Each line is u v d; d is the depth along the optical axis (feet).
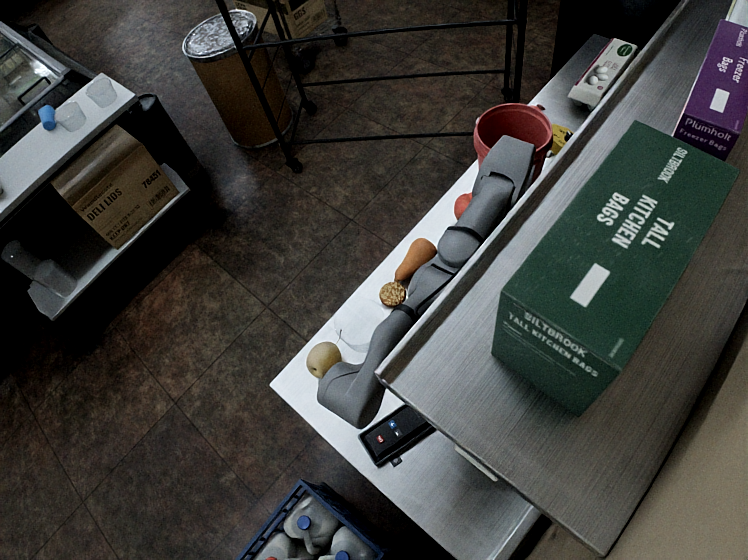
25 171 5.527
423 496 2.855
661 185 1.185
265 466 6.058
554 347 1.135
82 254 7.153
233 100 8.074
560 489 1.274
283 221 8.034
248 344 6.997
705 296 1.455
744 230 1.537
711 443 0.995
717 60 1.475
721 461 0.874
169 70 11.256
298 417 6.307
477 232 2.443
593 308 1.060
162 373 7.028
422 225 3.848
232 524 5.758
